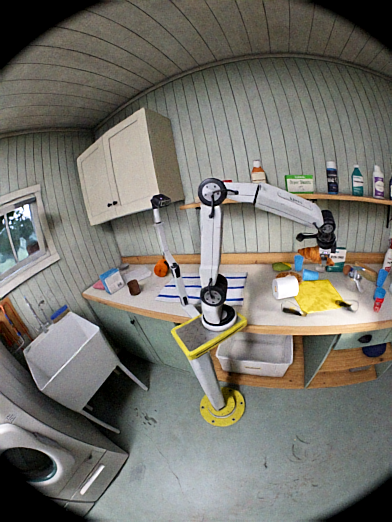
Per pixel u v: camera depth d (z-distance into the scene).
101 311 1.288
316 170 0.797
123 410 0.959
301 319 0.652
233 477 0.402
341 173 0.729
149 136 0.765
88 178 1.059
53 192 0.927
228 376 1.167
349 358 0.713
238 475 0.412
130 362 1.504
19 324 0.624
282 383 0.984
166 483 0.356
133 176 0.925
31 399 0.284
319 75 0.392
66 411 0.564
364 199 0.569
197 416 0.932
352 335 0.546
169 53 0.418
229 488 0.314
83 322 0.962
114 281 1.193
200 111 0.845
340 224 0.882
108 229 1.590
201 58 0.518
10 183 0.503
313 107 0.580
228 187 0.376
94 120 0.967
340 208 0.837
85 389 0.628
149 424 0.857
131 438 0.707
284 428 0.689
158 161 0.877
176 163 1.070
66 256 1.130
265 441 0.635
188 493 0.282
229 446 0.656
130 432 0.760
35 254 0.826
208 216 0.414
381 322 0.437
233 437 0.723
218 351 1.153
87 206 1.192
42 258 0.900
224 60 0.542
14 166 0.486
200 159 1.032
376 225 0.748
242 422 0.830
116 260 1.713
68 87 0.356
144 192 0.954
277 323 0.672
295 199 0.377
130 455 0.551
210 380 0.654
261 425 0.770
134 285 1.077
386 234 0.725
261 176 0.812
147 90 0.807
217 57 0.513
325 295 0.742
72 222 1.168
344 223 0.866
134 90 0.761
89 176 1.046
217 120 0.852
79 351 0.663
